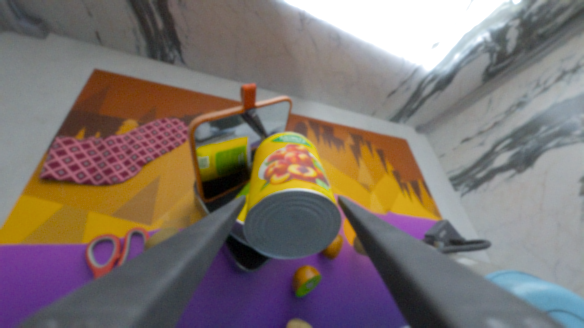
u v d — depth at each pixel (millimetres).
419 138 862
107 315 50
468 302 55
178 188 387
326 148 602
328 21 479
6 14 383
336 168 578
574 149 528
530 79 617
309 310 374
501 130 665
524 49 599
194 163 276
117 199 341
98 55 460
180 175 400
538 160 583
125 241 310
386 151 716
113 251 299
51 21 424
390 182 642
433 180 749
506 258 621
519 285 118
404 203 620
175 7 425
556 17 525
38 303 256
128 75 465
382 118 809
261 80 600
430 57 591
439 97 738
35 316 50
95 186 338
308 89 647
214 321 314
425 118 837
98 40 464
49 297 262
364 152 664
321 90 656
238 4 432
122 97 431
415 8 474
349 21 484
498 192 655
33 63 396
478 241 228
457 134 782
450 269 69
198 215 378
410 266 71
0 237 270
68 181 327
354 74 615
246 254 375
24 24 401
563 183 538
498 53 602
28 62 393
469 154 739
